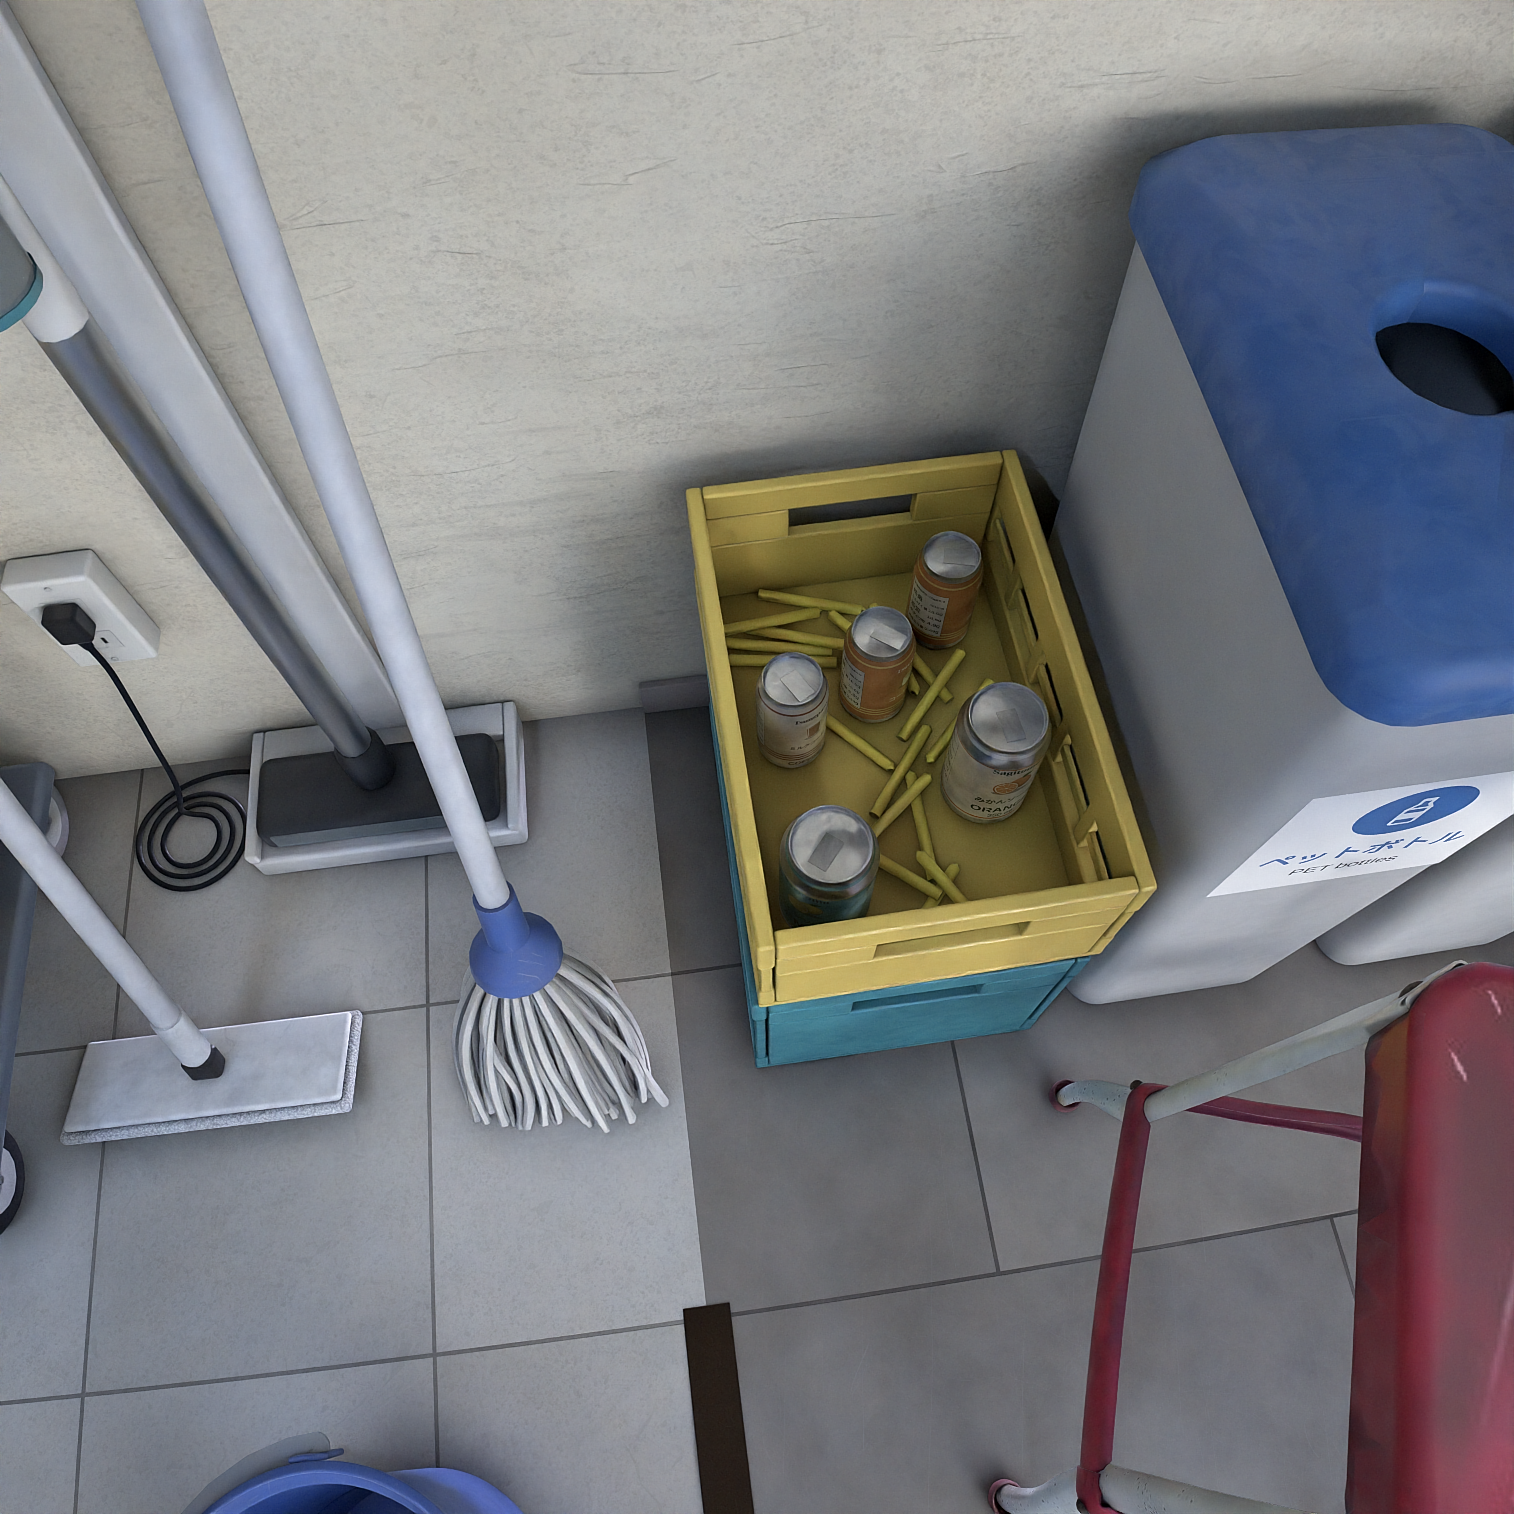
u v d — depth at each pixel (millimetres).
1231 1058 1043
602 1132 1017
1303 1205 985
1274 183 617
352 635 991
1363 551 504
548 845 1141
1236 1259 966
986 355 821
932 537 871
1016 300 778
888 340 796
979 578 869
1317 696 545
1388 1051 470
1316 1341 935
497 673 1113
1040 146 671
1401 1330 406
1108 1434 712
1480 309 585
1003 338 808
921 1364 932
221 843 1143
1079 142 671
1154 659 743
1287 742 583
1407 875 792
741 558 926
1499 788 640
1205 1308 949
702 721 1203
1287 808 626
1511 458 529
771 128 638
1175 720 721
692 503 849
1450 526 511
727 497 855
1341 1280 957
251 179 444
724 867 1130
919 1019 945
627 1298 956
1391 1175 439
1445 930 992
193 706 1089
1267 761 607
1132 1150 794
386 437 812
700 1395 921
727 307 750
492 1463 900
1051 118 654
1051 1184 995
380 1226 981
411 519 894
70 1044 1051
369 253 674
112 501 827
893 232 714
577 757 1184
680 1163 1005
